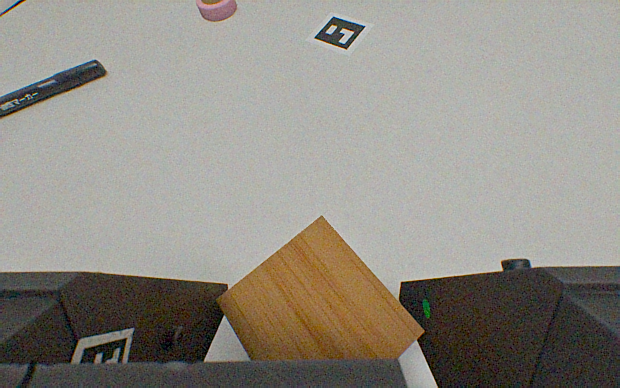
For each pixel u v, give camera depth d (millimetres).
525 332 55
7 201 228
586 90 226
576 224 180
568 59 242
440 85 242
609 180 191
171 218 208
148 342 70
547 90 230
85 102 272
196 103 258
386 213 194
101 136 250
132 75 284
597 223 179
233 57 283
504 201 191
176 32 310
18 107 271
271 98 253
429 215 191
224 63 280
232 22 309
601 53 242
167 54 294
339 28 288
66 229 211
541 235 179
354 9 300
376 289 113
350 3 306
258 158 225
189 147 236
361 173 210
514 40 258
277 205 205
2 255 206
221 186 216
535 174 198
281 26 298
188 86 269
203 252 194
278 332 109
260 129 238
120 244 202
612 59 238
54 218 217
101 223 211
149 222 208
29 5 365
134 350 64
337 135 228
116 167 233
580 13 267
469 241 181
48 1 365
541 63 243
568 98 224
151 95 268
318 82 257
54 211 219
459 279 80
